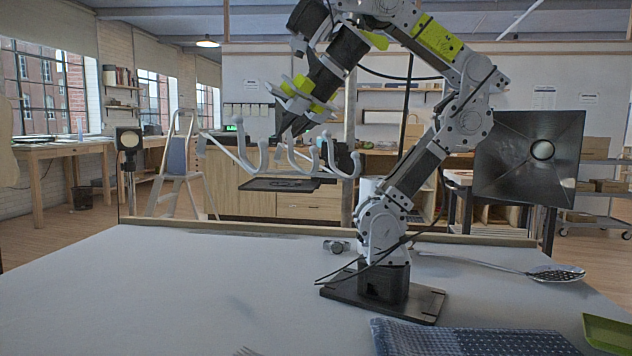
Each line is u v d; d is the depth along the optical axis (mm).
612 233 4121
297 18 563
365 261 636
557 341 526
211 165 4163
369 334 544
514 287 712
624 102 4175
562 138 1436
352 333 546
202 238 966
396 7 549
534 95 4282
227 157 4124
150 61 6885
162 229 1037
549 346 514
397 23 562
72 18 4993
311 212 4100
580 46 4144
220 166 4151
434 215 4250
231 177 4155
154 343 512
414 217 4196
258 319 579
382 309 601
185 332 540
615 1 4532
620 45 4092
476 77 572
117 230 1019
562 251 3496
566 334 554
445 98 624
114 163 5994
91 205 4735
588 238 3920
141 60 6600
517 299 663
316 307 620
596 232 4149
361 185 849
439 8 4797
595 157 3852
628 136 6178
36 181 3791
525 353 497
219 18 5804
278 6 5049
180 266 780
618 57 4113
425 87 4422
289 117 608
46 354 483
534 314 611
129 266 774
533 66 4237
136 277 722
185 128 8427
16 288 665
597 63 4148
